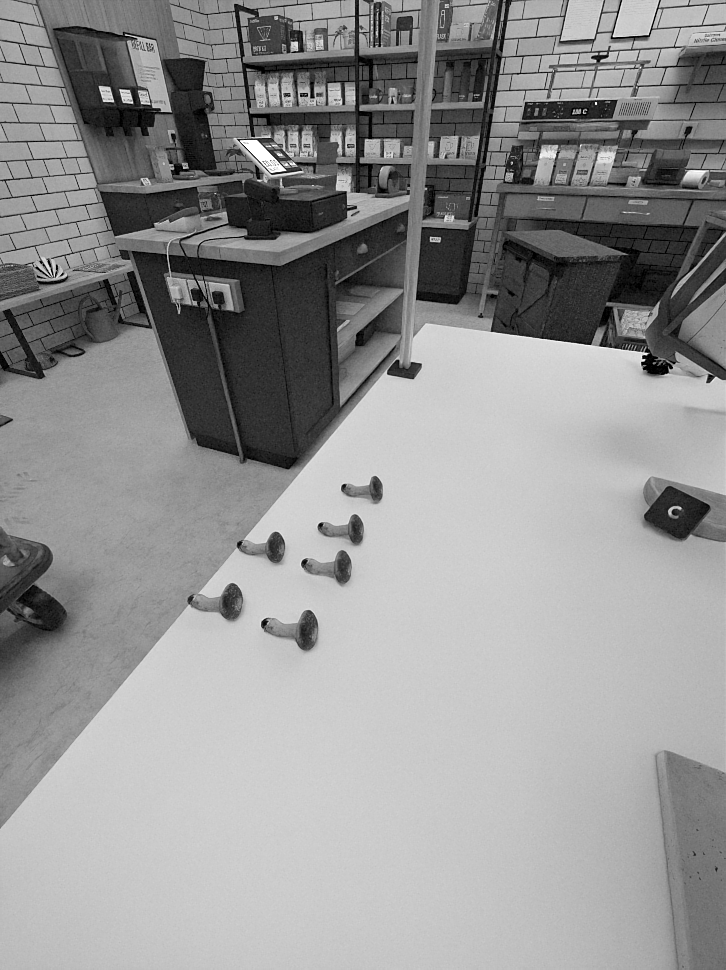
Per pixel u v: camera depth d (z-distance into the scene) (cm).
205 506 173.1
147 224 306.3
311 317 164.5
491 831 30.7
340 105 325.5
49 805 32.1
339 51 306.3
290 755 34.6
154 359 286.0
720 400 79.7
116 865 29.4
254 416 178.2
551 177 291.3
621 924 27.1
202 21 348.7
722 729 35.9
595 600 45.8
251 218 141.7
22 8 241.3
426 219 350.2
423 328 109.6
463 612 44.8
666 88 278.9
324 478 62.2
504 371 89.7
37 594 118.9
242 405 177.0
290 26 326.3
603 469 63.6
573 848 30.0
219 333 158.6
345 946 26.4
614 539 52.7
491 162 336.4
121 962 26.0
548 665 40.3
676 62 270.8
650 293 322.9
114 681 117.9
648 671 39.8
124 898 28.1
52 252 286.8
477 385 84.8
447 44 282.9
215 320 155.7
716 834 29.3
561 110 272.2
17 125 252.2
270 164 152.0
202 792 32.6
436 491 59.9
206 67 363.0
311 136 353.6
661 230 322.0
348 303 249.3
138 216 305.1
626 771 33.6
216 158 397.1
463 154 319.9
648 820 31.2
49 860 29.6
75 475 189.2
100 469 192.5
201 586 142.5
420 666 40.3
